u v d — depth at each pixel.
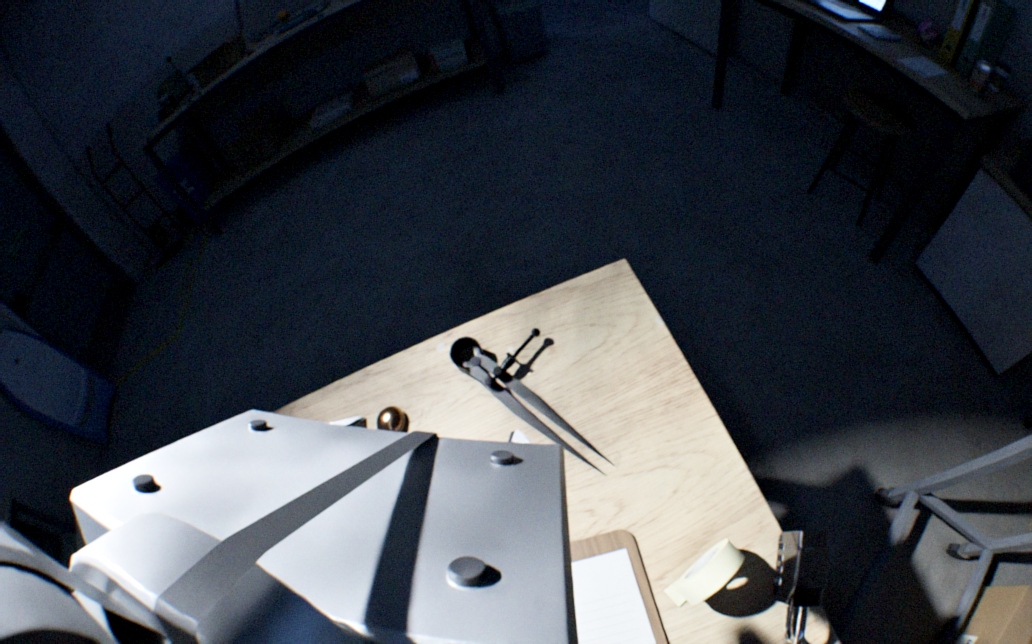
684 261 1.452
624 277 0.441
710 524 0.309
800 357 1.231
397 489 0.073
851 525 0.951
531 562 0.057
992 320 1.029
